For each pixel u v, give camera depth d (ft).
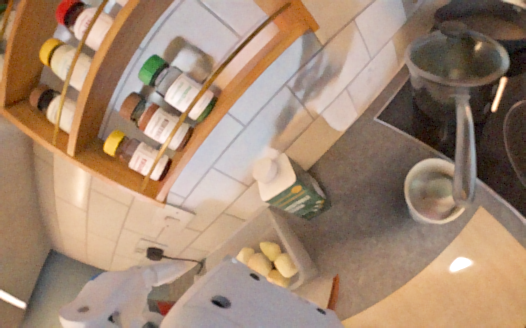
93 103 0.402
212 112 0.571
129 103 0.471
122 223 0.953
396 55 0.824
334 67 0.786
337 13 0.594
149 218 1.007
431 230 0.439
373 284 0.513
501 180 0.220
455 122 0.458
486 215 0.249
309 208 0.836
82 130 0.411
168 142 0.550
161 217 1.001
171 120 0.584
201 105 0.564
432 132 0.579
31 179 0.444
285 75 0.749
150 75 0.444
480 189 0.308
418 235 0.477
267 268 0.831
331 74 0.808
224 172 0.982
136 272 0.177
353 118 1.050
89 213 0.801
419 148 0.631
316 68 0.766
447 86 0.378
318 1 0.542
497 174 0.242
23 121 0.228
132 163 0.588
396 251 0.520
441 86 0.407
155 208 0.973
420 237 0.465
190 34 0.517
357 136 0.989
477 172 0.332
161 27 0.457
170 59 0.551
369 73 0.865
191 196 1.010
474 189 0.218
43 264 0.638
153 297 1.537
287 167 0.699
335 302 0.534
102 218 0.866
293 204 0.771
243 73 0.561
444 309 0.220
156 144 0.745
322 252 0.791
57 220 0.703
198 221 1.171
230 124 0.820
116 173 0.575
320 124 0.993
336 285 0.597
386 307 0.403
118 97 0.548
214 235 1.340
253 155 0.975
